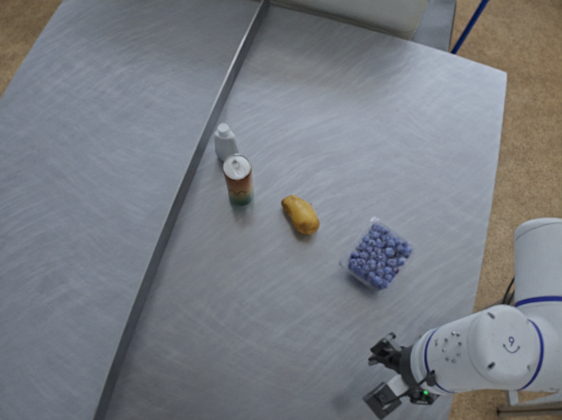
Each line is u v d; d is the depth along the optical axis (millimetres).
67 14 1357
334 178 1190
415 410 1009
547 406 1448
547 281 667
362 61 1313
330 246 1131
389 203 1172
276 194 1171
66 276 1085
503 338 590
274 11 1366
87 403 989
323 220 1152
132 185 1168
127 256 1108
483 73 1318
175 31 1333
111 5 1368
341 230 1145
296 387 1022
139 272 1096
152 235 1127
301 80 1284
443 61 1325
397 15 1317
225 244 1126
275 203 1163
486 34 2506
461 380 624
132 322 1023
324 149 1216
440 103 1275
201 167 1189
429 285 1106
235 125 1232
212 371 1027
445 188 1190
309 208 1111
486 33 2509
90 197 1154
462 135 1244
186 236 1129
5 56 2380
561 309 648
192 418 991
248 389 1017
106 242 1117
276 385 1022
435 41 1593
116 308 1066
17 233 1116
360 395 1019
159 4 1370
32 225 1125
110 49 1309
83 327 1047
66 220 1132
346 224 1151
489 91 1297
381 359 838
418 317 1080
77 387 1000
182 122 1231
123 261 1103
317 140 1224
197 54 1306
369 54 1322
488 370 575
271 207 1160
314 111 1252
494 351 579
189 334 1053
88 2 1374
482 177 1204
